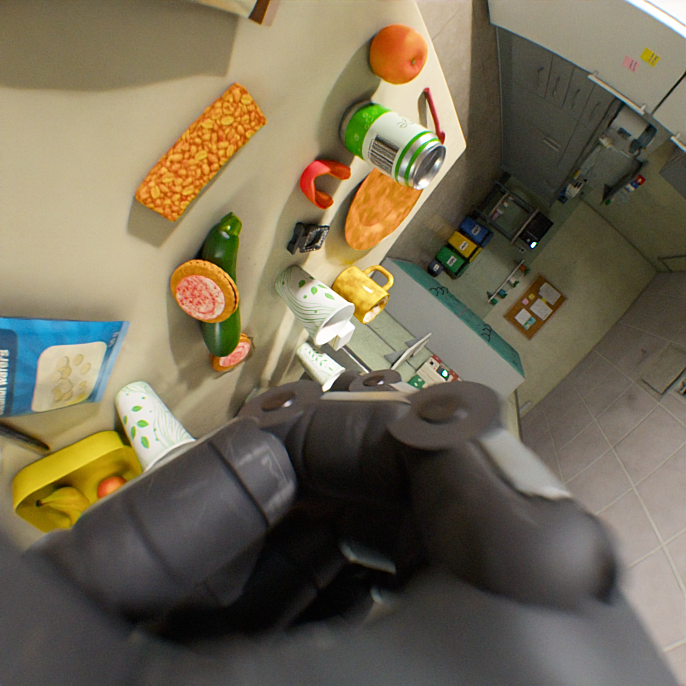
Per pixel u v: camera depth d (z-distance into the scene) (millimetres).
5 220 90
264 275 381
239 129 188
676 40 501
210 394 474
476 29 1169
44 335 137
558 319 4121
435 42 1088
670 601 747
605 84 963
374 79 261
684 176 1346
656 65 670
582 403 3198
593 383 3285
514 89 1705
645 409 2072
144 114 131
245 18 129
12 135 69
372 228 517
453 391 55
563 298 4032
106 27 73
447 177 2538
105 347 199
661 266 3191
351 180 378
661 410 1868
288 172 282
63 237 134
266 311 450
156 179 163
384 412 53
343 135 280
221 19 119
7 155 72
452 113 428
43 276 134
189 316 310
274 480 52
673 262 2816
